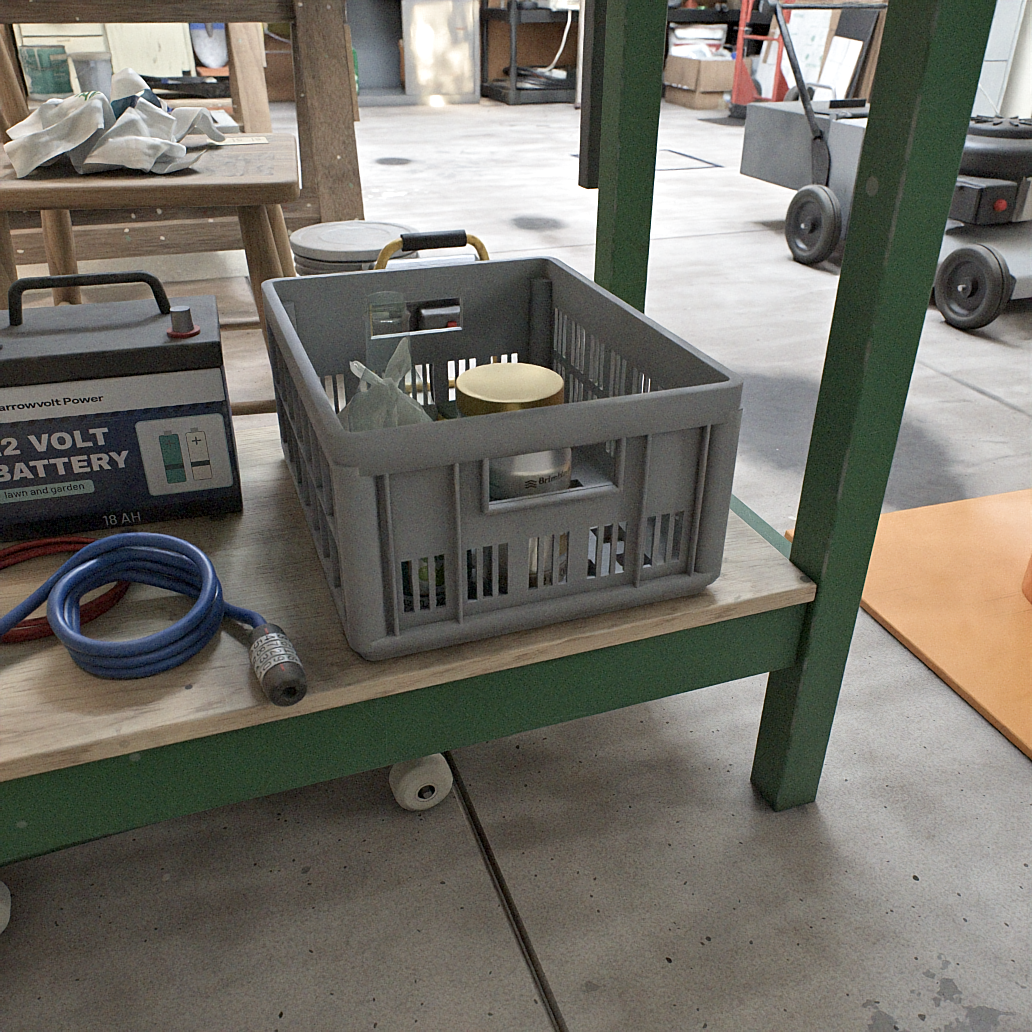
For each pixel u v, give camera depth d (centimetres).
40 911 75.3
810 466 71.2
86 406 73.5
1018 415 163.4
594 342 83.4
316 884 77.7
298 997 69.1
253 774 63.5
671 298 222.6
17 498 75.4
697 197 327.5
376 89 586.5
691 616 69.5
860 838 82.3
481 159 394.2
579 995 69.3
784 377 178.4
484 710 67.9
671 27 589.2
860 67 402.0
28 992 69.3
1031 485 140.6
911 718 95.8
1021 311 215.6
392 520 58.9
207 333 75.3
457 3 542.2
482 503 60.1
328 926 74.3
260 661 60.4
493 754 90.9
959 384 175.9
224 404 76.7
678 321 207.5
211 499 80.2
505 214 301.5
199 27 538.0
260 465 89.6
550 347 93.7
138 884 77.6
